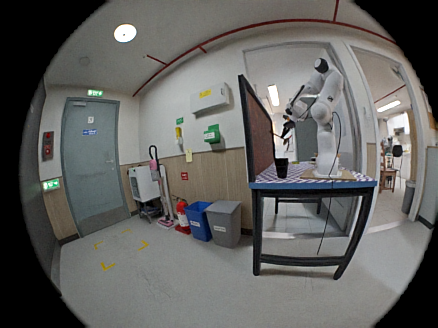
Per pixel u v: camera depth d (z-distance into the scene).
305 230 1.143
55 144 0.482
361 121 0.620
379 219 0.736
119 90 1.343
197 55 1.155
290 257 0.612
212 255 0.982
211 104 1.117
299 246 0.927
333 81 0.389
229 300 0.514
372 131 0.584
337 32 0.397
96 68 0.594
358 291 0.239
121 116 1.520
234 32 0.774
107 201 1.320
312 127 1.759
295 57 1.181
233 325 0.326
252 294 0.546
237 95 1.070
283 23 0.598
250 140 0.576
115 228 1.262
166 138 1.549
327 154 0.523
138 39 0.577
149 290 0.507
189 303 0.474
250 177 0.610
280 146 4.339
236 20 0.634
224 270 0.795
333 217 1.213
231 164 1.213
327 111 0.443
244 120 0.571
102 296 0.252
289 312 0.348
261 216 0.637
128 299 0.356
